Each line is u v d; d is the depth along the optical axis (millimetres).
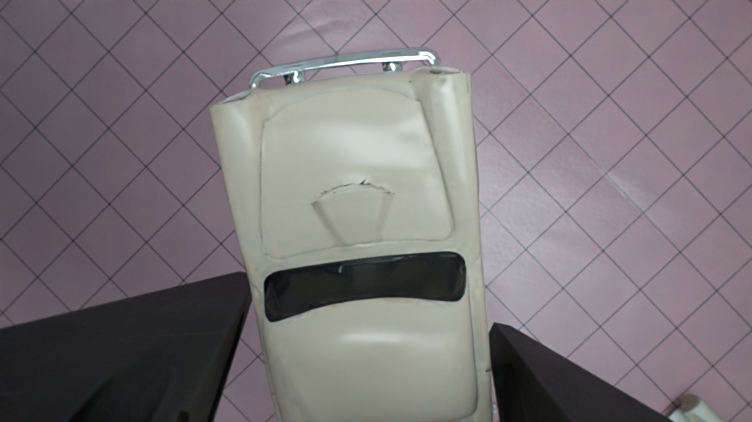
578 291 283
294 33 281
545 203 281
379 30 279
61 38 284
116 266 289
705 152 278
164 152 285
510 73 279
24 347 60
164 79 284
